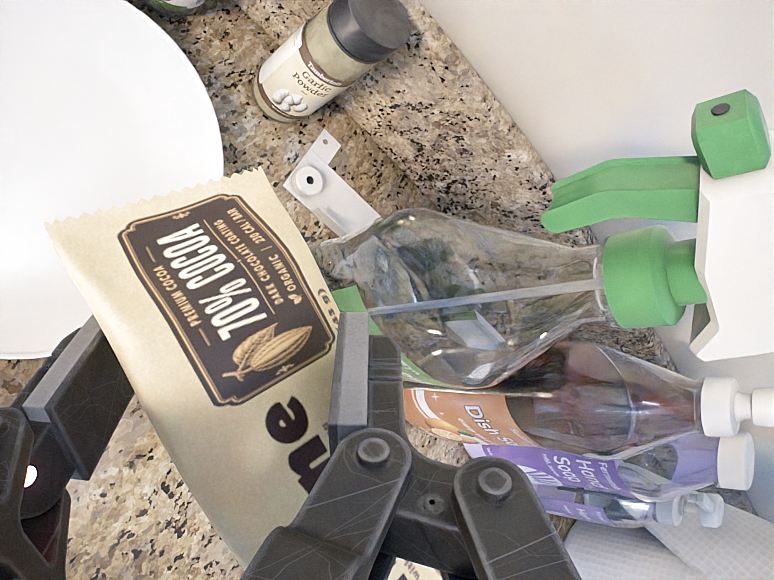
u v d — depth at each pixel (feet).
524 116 1.055
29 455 0.246
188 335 0.343
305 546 0.187
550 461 1.118
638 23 0.768
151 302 0.343
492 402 0.886
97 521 0.737
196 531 0.844
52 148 0.739
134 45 0.826
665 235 0.475
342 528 0.211
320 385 0.382
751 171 0.329
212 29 0.979
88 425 0.309
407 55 0.970
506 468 0.241
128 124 0.828
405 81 1.031
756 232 0.350
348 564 0.180
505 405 0.859
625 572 1.385
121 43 0.813
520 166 1.099
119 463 0.777
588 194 0.439
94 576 0.717
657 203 0.397
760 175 0.321
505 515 0.217
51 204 0.732
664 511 1.148
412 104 1.078
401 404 0.303
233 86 1.001
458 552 0.237
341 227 1.104
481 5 0.874
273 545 0.185
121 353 0.321
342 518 0.215
